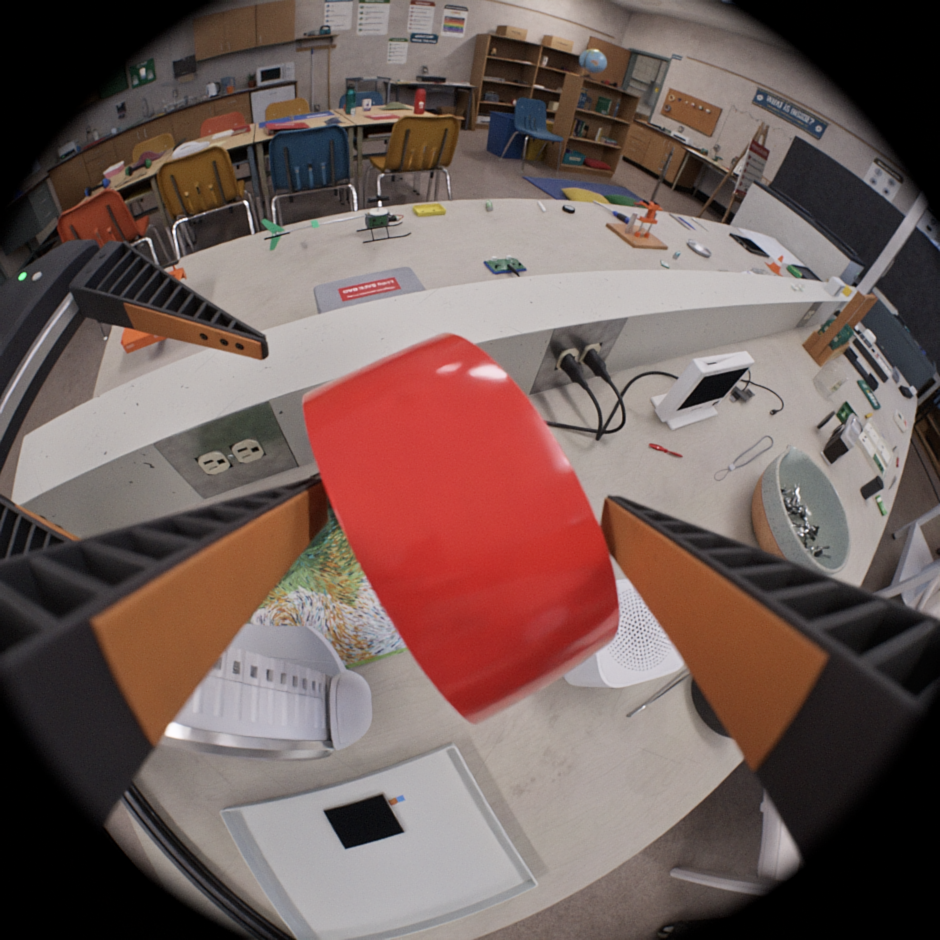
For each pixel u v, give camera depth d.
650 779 0.268
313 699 0.150
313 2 2.019
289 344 0.336
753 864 0.570
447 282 0.612
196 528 0.054
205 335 0.132
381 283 0.498
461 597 0.075
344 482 0.079
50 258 0.092
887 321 1.037
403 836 0.224
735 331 0.625
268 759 0.109
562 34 3.324
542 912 0.555
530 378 0.461
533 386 0.480
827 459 0.536
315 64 2.863
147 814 0.163
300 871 0.184
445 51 3.301
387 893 0.185
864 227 1.238
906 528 1.332
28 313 0.083
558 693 0.315
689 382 0.434
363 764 0.259
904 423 0.707
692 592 0.054
